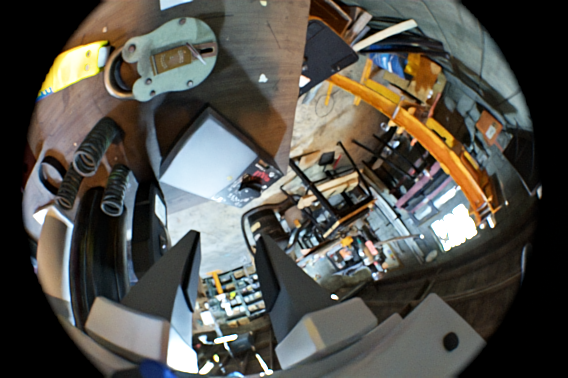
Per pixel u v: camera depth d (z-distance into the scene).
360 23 0.386
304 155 1.588
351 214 1.188
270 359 1.611
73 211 0.086
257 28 0.087
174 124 0.127
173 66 0.071
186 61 0.074
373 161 2.630
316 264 5.482
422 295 1.303
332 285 4.960
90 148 0.051
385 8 0.222
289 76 0.143
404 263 2.331
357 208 1.243
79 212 0.072
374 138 1.977
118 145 0.101
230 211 1.801
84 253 0.055
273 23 0.087
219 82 0.118
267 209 2.072
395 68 0.706
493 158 0.530
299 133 1.303
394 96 0.860
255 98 0.150
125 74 0.060
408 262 2.226
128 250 1.154
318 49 0.484
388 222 2.642
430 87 0.686
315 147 1.560
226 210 1.744
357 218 1.184
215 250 2.641
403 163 2.017
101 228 0.090
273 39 0.102
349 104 1.244
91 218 0.082
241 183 0.194
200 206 1.464
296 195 2.073
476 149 0.769
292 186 1.995
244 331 3.725
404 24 0.242
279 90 0.154
